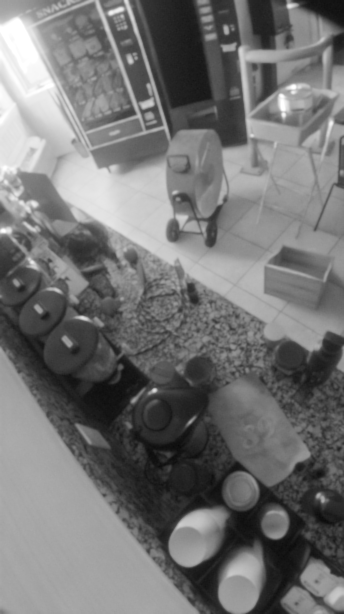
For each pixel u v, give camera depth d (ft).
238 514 2.371
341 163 5.523
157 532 1.823
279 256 6.823
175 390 2.161
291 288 6.197
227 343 3.335
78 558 1.121
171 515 2.339
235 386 3.074
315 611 1.256
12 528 0.981
